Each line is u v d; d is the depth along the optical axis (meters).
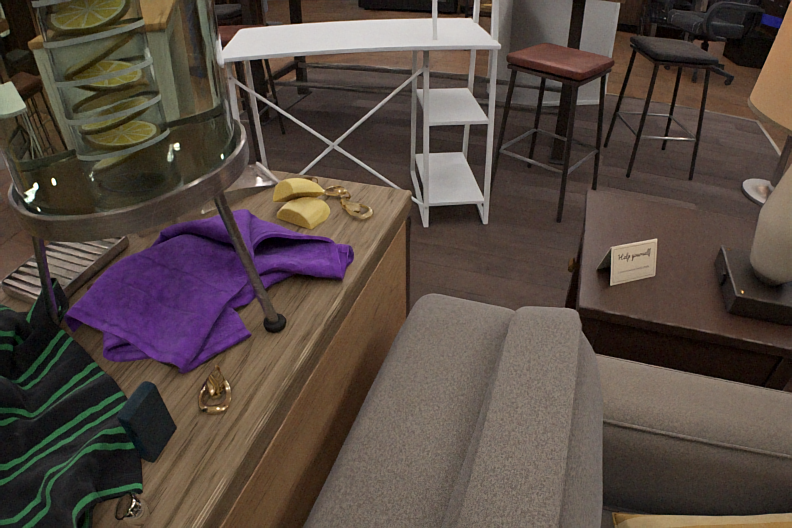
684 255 1.021
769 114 0.684
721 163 2.708
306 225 0.614
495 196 2.371
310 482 0.521
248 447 0.380
